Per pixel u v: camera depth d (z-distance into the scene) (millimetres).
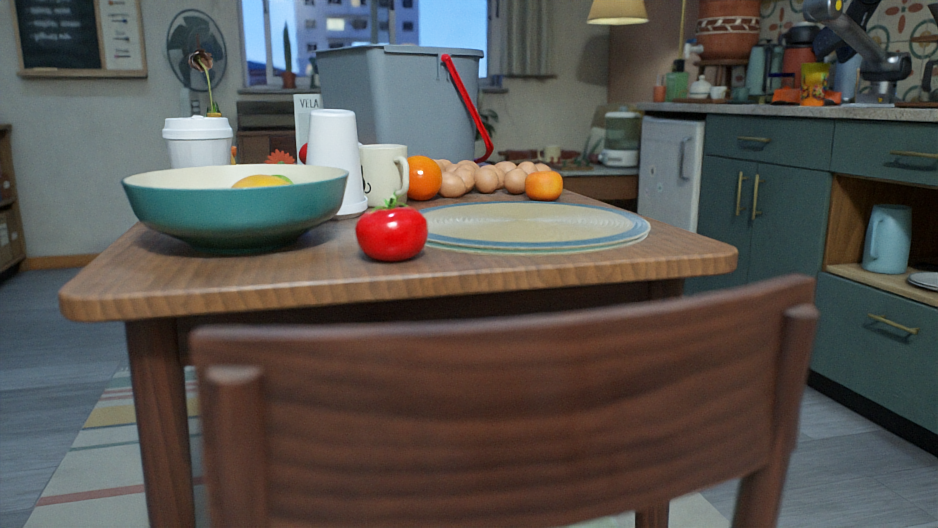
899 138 1777
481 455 375
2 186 3521
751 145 2343
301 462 365
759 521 483
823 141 2028
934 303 1735
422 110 1425
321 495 369
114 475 1721
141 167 3801
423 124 1434
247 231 715
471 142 1544
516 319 375
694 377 411
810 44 2445
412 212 713
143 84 3713
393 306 738
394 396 360
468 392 365
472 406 367
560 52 4252
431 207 1014
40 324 2871
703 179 2626
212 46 3552
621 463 402
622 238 799
